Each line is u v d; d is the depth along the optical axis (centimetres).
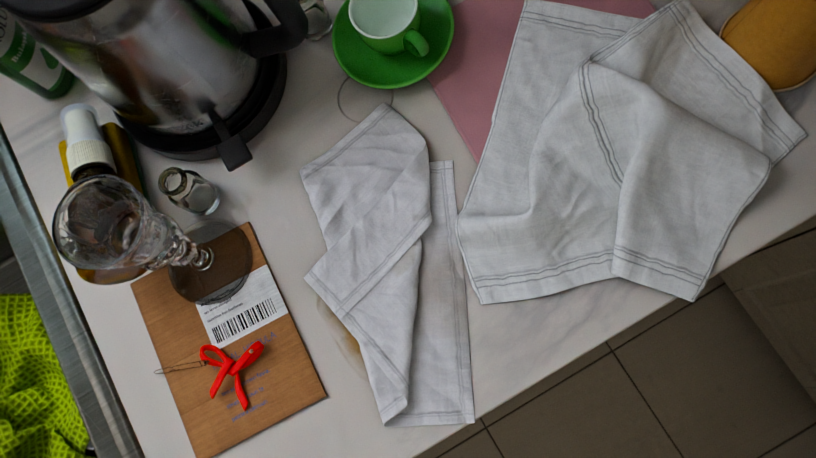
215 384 53.1
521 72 57.1
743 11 52.3
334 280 54.5
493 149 55.7
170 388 54.7
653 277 51.3
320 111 59.3
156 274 57.3
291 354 54.1
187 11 45.5
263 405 53.4
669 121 50.1
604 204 52.3
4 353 74.7
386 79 57.4
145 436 54.5
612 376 135.7
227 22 50.4
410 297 53.2
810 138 53.2
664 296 51.8
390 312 53.2
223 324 55.4
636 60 53.8
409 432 51.8
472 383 52.1
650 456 131.4
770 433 129.6
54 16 39.9
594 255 52.9
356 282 54.3
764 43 50.2
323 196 56.4
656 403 133.5
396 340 52.3
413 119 57.9
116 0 40.7
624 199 51.3
